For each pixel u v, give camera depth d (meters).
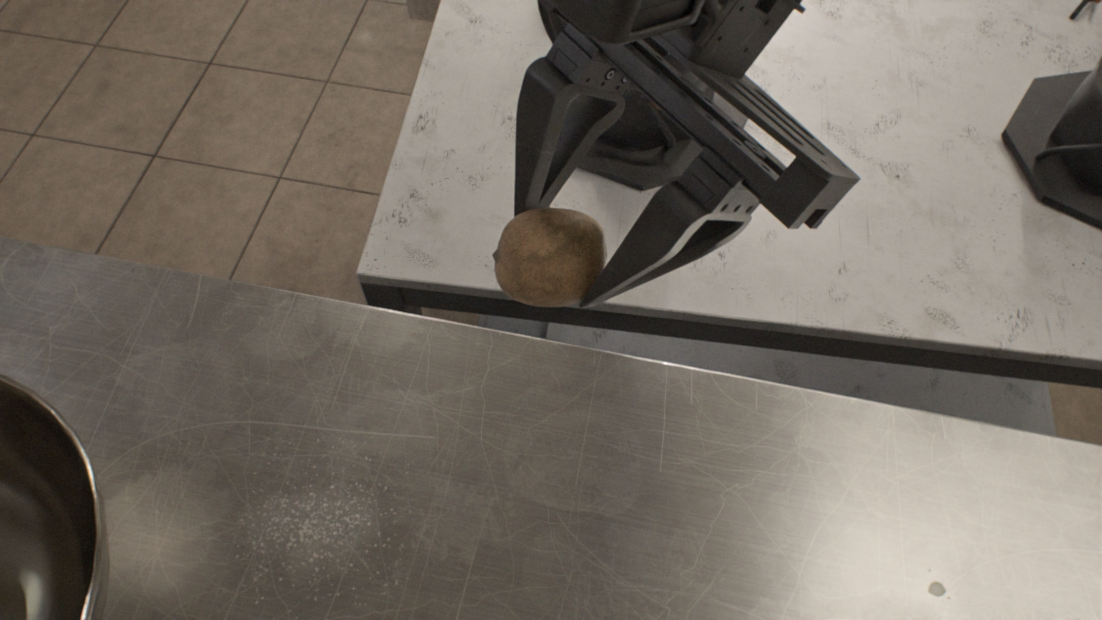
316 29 2.151
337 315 0.670
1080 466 0.601
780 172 0.331
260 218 1.849
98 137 1.970
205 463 0.608
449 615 0.553
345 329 0.663
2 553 0.569
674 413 0.624
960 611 0.552
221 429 0.621
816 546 0.574
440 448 0.612
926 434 0.614
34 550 0.566
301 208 1.860
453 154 0.849
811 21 0.944
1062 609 0.552
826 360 1.297
